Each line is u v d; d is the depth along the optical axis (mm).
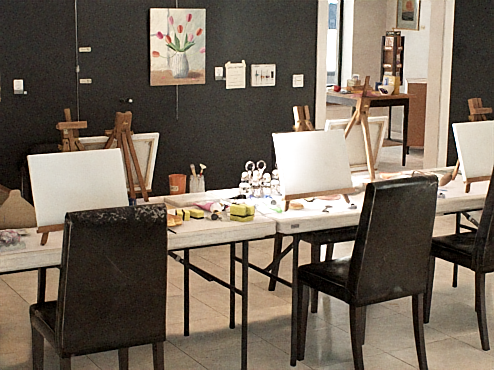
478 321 4835
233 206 4320
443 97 7611
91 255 3524
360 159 5265
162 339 3789
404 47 12415
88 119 6149
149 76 6313
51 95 5998
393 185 4146
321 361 4654
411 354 4760
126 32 6179
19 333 4986
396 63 11544
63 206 3914
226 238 4207
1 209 4069
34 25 5867
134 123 6317
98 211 3505
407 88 10719
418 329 4482
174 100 6436
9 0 5764
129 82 6249
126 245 3580
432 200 4310
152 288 3700
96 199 3992
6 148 5910
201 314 5320
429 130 7749
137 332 3730
